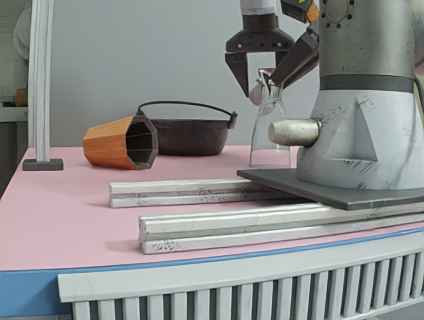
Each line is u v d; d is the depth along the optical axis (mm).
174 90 1111
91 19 1017
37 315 221
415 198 310
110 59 1045
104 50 1037
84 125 1037
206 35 1128
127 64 1061
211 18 1128
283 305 241
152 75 1087
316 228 295
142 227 256
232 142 1182
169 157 832
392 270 273
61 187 472
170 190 393
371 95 351
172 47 1098
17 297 216
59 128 1015
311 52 627
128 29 1053
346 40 358
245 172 434
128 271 233
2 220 315
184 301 219
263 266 247
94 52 1029
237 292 233
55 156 805
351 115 357
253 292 237
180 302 218
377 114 346
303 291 245
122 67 1057
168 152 854
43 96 612
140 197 387
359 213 308
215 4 1129
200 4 1114
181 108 1122
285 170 454
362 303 265
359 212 308
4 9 1554
